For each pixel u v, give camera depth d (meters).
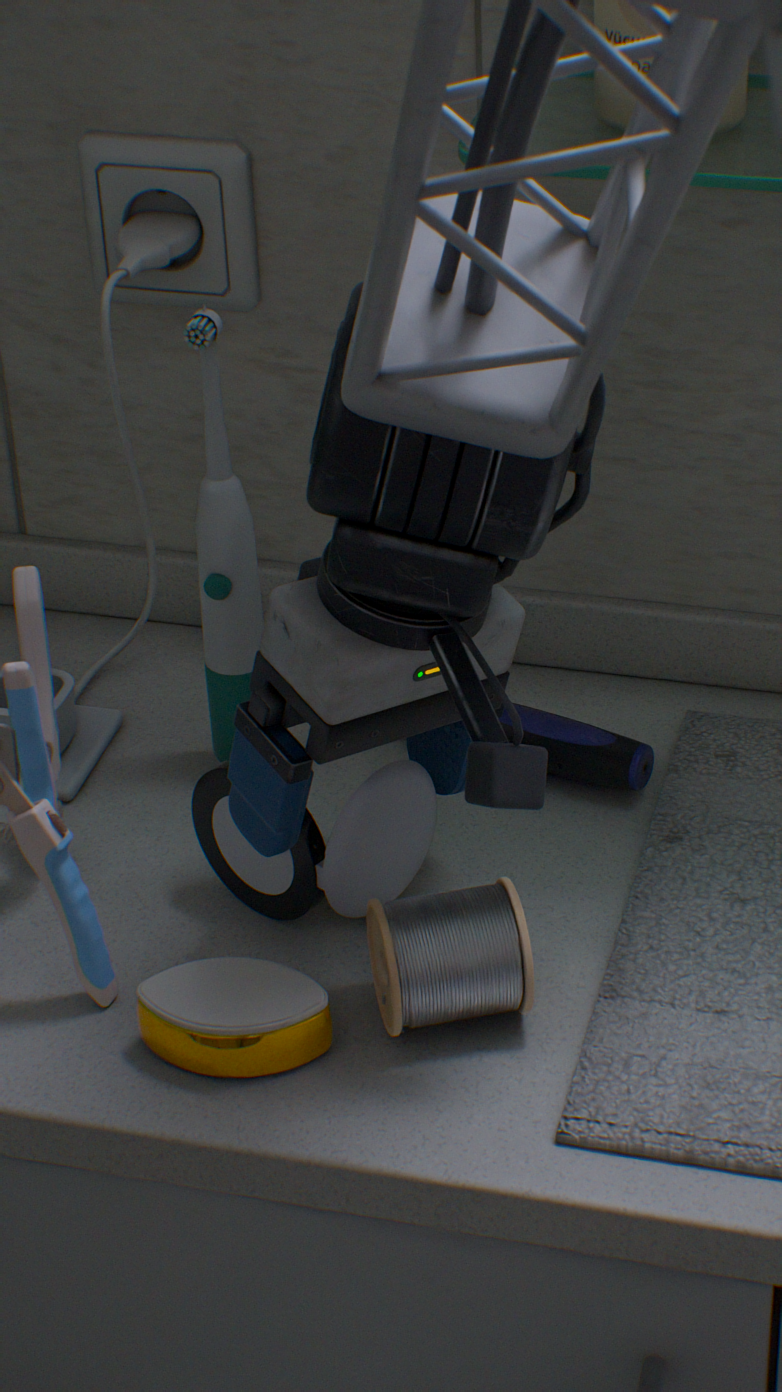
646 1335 0.948
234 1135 0.933
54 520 1.248
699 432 1.129
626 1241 0.903
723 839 1.077
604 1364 0.963
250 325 1.158
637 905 1.039
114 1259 1.002
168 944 1.032
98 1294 1.017
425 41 0.582
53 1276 1.018
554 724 1.114
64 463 1.228
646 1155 0.917
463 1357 0.982
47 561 1.249
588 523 1.171
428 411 0.800
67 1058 0.972
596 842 1.085
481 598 0.927
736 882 1.051
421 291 0.805
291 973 0.969
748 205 1.064
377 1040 0.977
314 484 0.889
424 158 0.642
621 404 1.132
